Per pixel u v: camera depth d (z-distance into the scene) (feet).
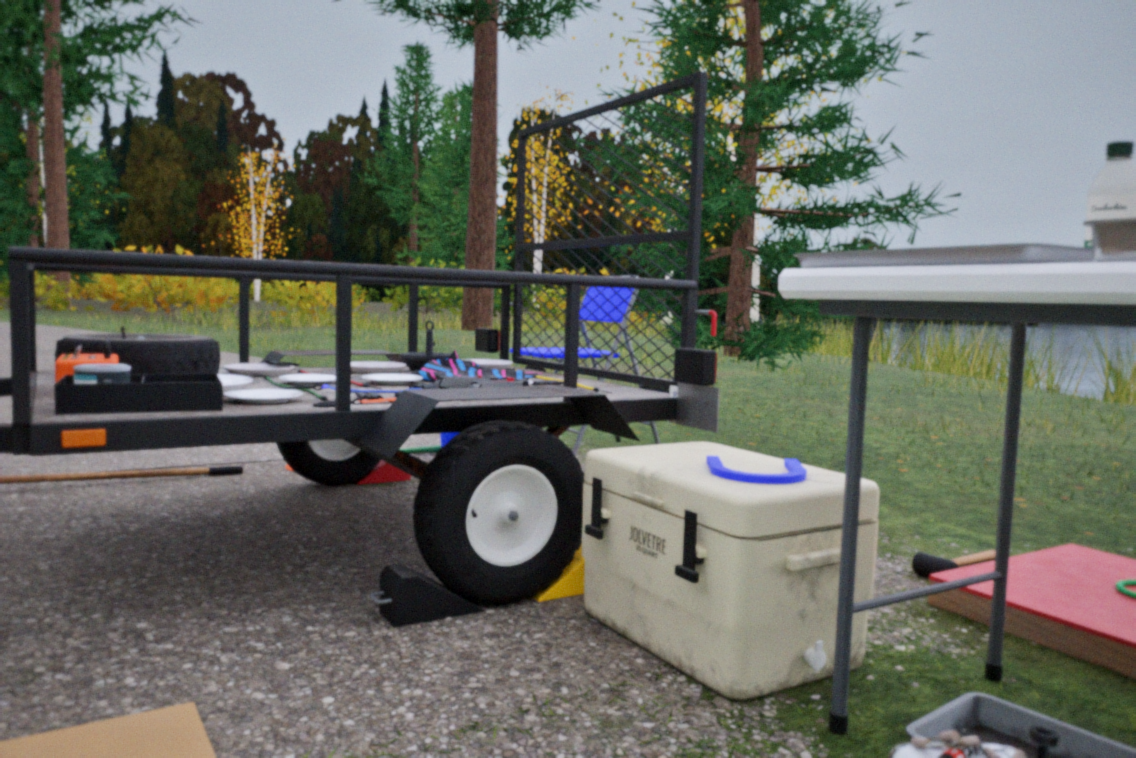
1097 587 6.380
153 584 6.469
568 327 6.917
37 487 9.438
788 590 4.884
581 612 6.168
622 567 5.654
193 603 6.104
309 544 7.624
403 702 4.718
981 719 4.641
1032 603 5.980
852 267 4.165
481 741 4.330
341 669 5.108
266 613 5.958
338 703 4.683
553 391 6.405
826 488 5.038
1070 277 3.178
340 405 5.984
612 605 5.796
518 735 4.401
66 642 5.364
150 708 4.561
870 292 3.962
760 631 4.810
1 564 6.818
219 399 5.811
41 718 4.420
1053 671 5.403
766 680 4.885
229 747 4.197
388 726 4.451
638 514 5.485
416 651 5.401
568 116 9.381
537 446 6.194
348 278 5.935
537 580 6.294
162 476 9.992
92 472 9.624
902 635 5.924
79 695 4.681
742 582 4.730
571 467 6.361
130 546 7.398
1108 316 3.221
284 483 10.020
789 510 4.833
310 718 4.508
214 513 8.577
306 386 7.080
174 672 4.998
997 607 5.203
